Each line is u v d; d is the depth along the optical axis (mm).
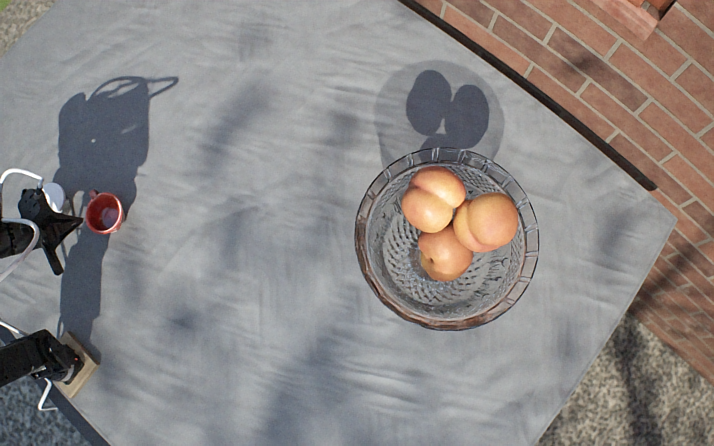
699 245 1143
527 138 1034
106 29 1071
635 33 780
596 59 945
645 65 863
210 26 1076
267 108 1030
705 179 964
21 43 1061
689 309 1396
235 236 966
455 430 892
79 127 1010
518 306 951
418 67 1064
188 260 951
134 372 896
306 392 902
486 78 1064
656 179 1089
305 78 1049
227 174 994
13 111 1016
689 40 743
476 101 1049
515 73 1162
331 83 1048
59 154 994
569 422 1621
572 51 975
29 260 937
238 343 918
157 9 1085
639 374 1664
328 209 984
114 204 961
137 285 936
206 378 900
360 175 1002
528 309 950
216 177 992
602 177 1020
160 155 1000
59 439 1539
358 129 1025
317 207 984
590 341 938
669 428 1616
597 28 879
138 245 954
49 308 916
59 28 1071
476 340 933
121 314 921
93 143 1002
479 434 891
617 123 1046
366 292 949
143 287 935
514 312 948
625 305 956
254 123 1022
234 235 966
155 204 975
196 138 1010
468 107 1045
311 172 1000
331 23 1084
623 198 1010
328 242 969
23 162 987
